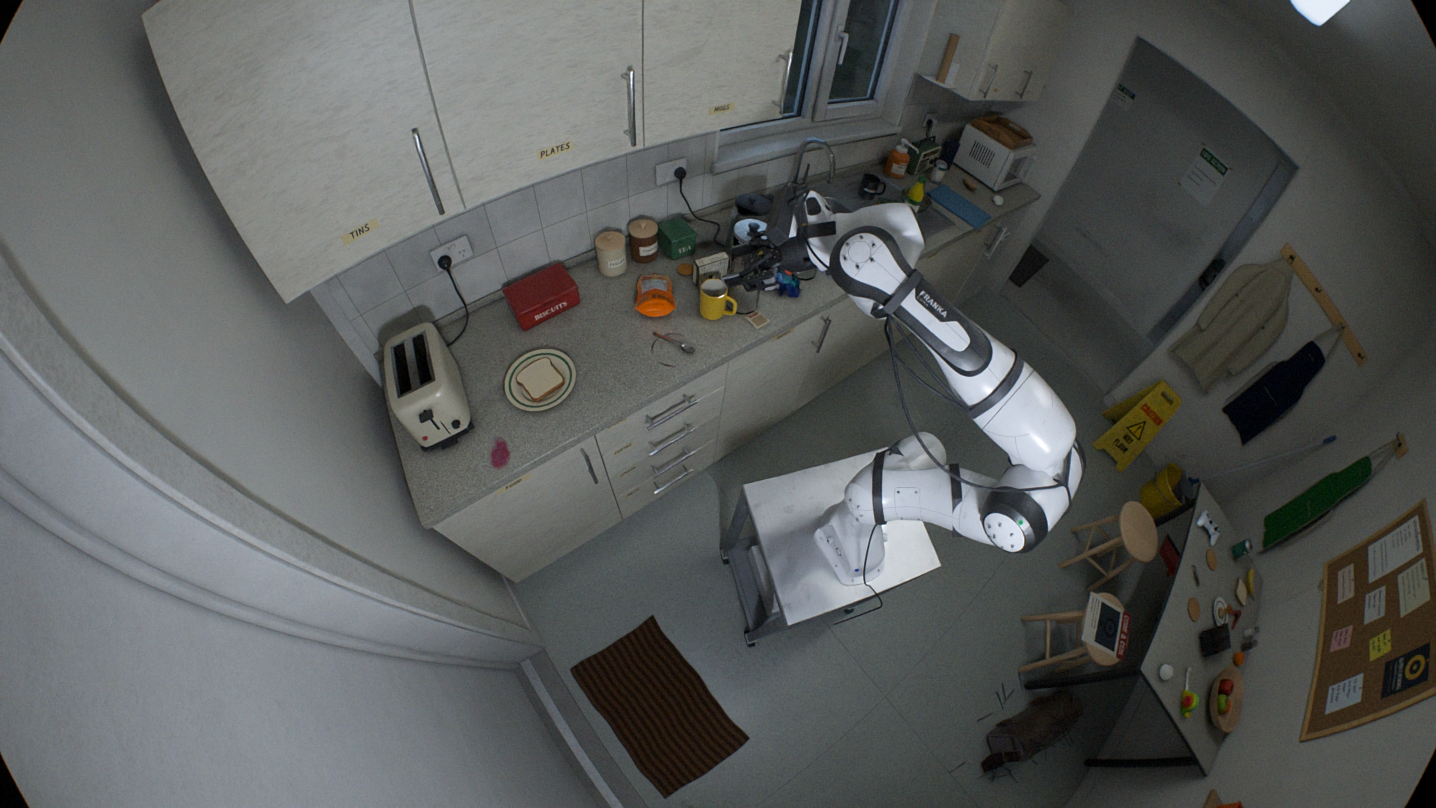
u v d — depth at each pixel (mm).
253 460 425
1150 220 2502
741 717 1468
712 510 1935
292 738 337
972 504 651
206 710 220
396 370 925
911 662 1603
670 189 1438
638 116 856
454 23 497
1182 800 637
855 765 1365
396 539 833
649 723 1426
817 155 1735
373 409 1077
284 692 381
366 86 478
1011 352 518
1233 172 1658
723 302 1275
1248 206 1655
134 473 187
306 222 554
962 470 719
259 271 598
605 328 1278
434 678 878
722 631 1653
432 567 959
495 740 949
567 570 1733
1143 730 1149
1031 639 1641
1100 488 2110
